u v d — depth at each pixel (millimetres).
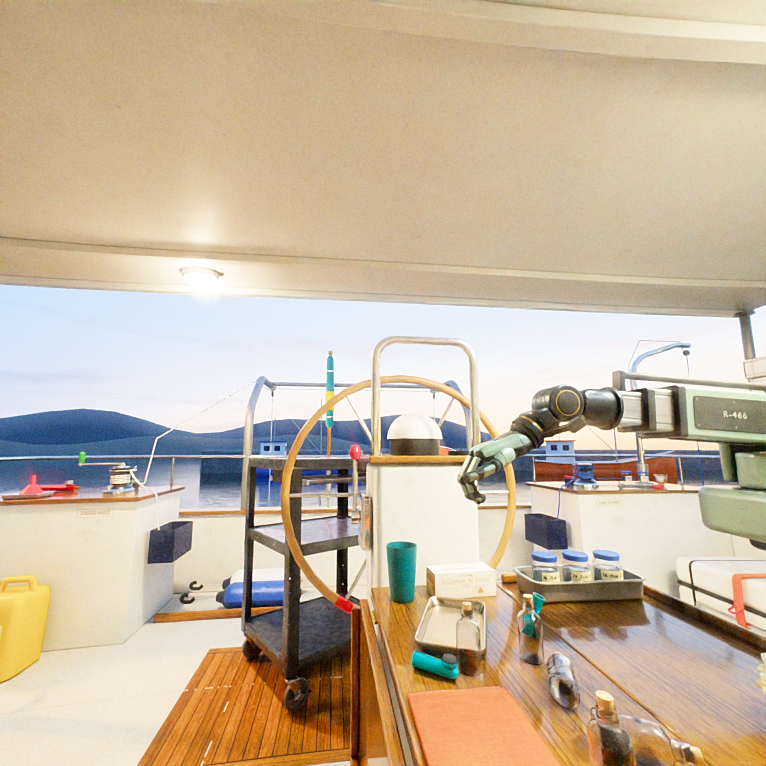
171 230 1729
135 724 1567
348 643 1789
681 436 672
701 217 1654
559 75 1029
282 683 1797
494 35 892
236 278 2211
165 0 871
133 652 2100
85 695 1761
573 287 2336
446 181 1416
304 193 1481
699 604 2279
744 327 2684
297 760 1367
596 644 700
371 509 1127
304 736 1474
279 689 1754
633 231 1745
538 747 452
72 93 1092
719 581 2197
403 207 1568
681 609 854
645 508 2681
